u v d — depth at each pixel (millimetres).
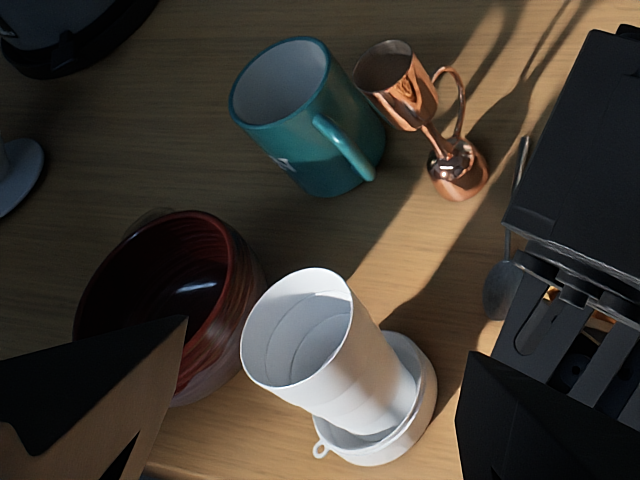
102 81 979
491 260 681
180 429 684
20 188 899
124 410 107
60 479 88
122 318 704
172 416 693
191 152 864
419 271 697
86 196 876
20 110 997
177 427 685
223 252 719
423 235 715
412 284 692
